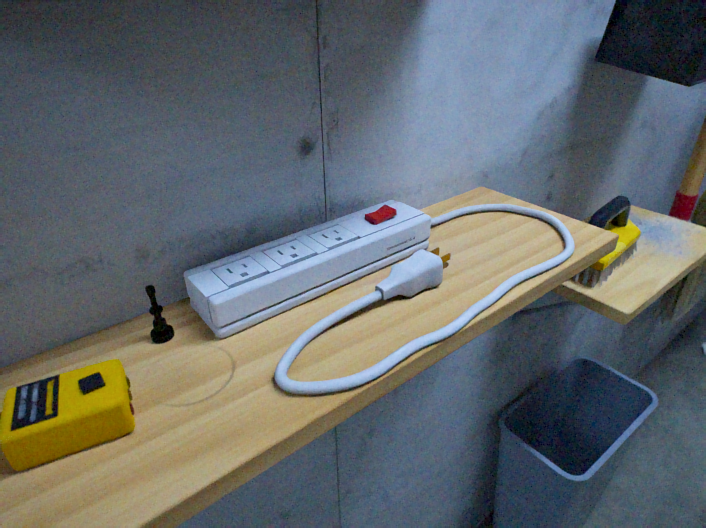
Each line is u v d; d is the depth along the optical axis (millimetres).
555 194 739
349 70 413
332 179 450
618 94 737
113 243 346
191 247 386
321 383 302
